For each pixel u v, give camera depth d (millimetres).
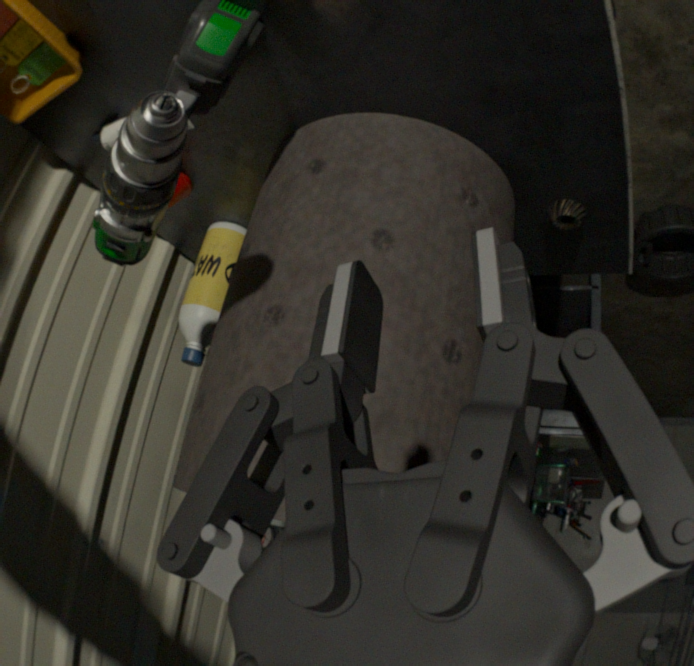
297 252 457
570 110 427
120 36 439
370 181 468
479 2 345
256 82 490
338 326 147
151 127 262
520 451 105
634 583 75
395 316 421
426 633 84
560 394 113
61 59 463
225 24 378
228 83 445
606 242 607
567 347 107
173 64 404
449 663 78
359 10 382
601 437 94
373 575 97
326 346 144
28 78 494
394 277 432
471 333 448
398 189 464
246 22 390
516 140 490
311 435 119
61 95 537
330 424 121
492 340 118
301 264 449
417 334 421
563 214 550
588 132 446
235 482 131
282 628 96
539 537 87
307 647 91
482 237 142
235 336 458
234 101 523
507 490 98
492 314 124
